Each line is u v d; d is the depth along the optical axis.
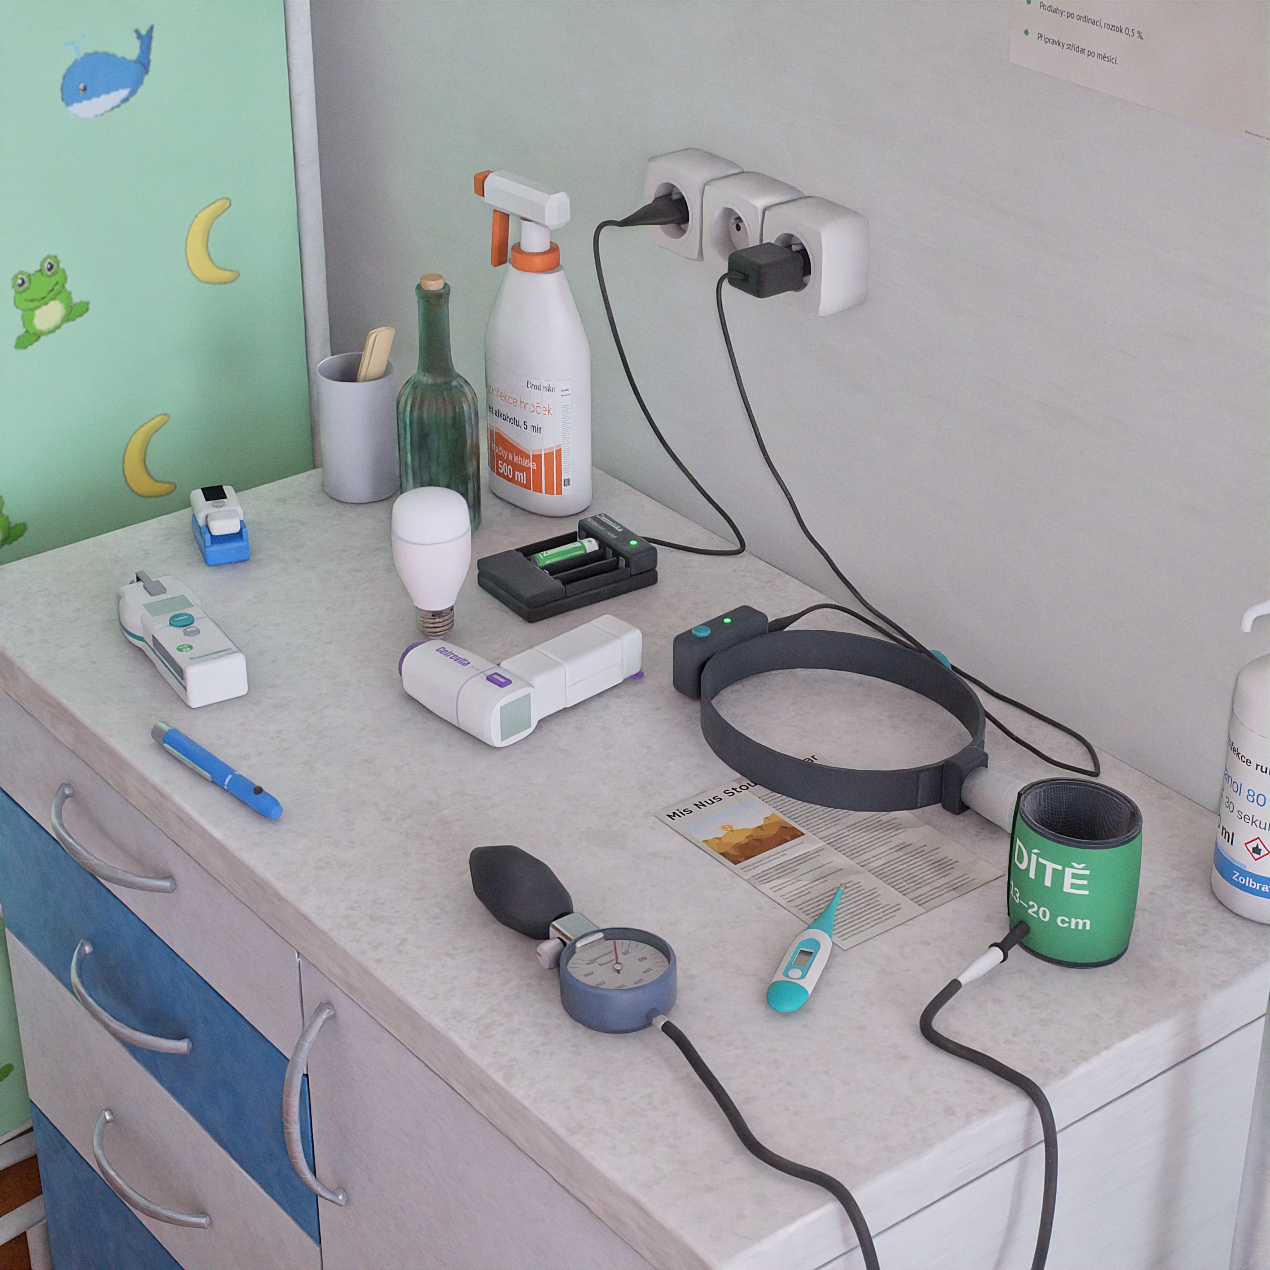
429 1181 1.539
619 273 2.001
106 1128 1.975
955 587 1.795
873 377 1.798
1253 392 1.528
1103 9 1.530
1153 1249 1.515
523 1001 1.440
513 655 1.781
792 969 1.446
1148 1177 1.479
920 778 1.592
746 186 1.803
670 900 1.526
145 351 2.136
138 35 2.025
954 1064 1.393
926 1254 1.365
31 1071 2.080
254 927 1.633
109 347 2.107
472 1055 1.401
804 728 1.697
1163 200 1.539
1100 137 1.563
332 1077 1.606
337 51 2.234
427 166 2.174
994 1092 1.372
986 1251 1.401
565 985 1.414
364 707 1.719
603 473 2.034
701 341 1.943
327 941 1.503
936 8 1.641
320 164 2.315
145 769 1.652
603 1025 1.406
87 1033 1.945
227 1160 1.792
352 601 1.849
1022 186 1.628
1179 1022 1.434
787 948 1.484
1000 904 1.523
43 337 2.057
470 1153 1.483
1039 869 1.448
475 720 1.665
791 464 1.901
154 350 2.142
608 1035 1.414
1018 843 1.461
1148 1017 1.429
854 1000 1.442
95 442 2.130
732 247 1.833
